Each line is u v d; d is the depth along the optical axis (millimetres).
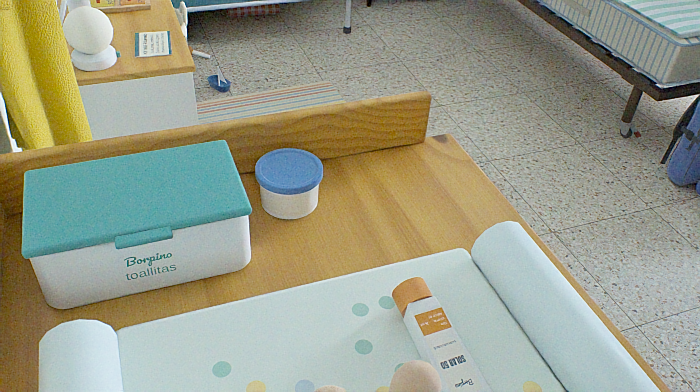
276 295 598
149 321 593
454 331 548
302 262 663
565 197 2159
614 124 2544
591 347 521
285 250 676
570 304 554
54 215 573
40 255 544
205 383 520
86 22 1363
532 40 3115
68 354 488
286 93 2590
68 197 594
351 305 593
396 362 546
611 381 498
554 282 574
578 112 2602
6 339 570
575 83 2795
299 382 525
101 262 575
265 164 712
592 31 2429
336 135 785
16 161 657
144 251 585
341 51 2918
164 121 1541
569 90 2743
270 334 562
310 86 2645
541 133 2464
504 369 546
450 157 825
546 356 551
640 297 1817
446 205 748
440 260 645
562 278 584
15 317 589
